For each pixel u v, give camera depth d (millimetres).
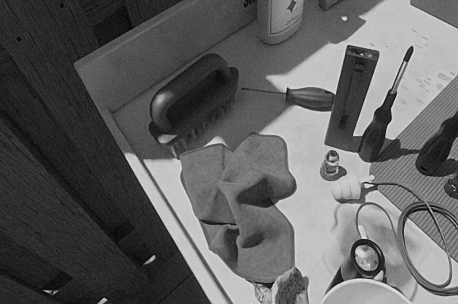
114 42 442
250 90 477
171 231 363
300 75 503
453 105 439
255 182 351
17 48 494
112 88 469
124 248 1041
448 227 348
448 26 534
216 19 529
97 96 460
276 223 354
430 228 350
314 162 414
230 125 460
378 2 588
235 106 479
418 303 314
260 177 356
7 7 457
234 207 337
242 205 347
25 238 717
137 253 1190
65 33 529
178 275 1272
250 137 433
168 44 492
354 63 319
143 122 479
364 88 335
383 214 367
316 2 606
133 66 472
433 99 447
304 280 336
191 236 374
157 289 1249
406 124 433
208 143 446
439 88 462
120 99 490
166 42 488
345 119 368
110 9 575
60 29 520
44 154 695
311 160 416
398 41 525
